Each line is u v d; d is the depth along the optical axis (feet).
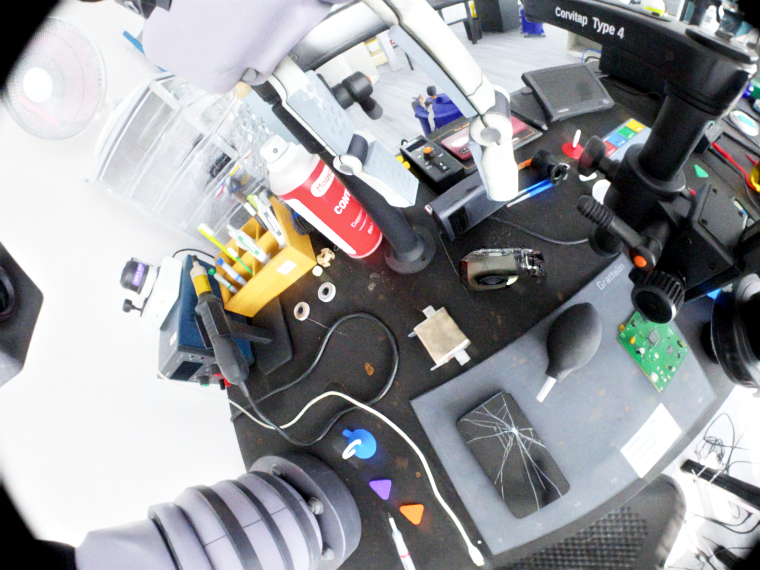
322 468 0.823
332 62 6.042
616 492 0.410
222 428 1.385
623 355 0.587
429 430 0.778
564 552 0.721
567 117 0.995
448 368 0.849
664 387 0.464
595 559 0.588
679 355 0.465
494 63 5.442
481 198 0.846
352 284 1.156
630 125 0.812
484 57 5.815
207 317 0.850
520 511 0.514
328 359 1.060
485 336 0.838
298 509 0.583
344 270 1.207
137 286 0.813
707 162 0.532
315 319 1.172
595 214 0.378
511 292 0.854
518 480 0.569
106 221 1.073
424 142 1.212
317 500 0.669
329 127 0.210
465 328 0.878
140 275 0.820
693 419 0.358
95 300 0.839
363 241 1.083
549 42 5.087
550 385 0.608
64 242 0.654
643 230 0.351
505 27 6.122
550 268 0.819
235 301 1.200
